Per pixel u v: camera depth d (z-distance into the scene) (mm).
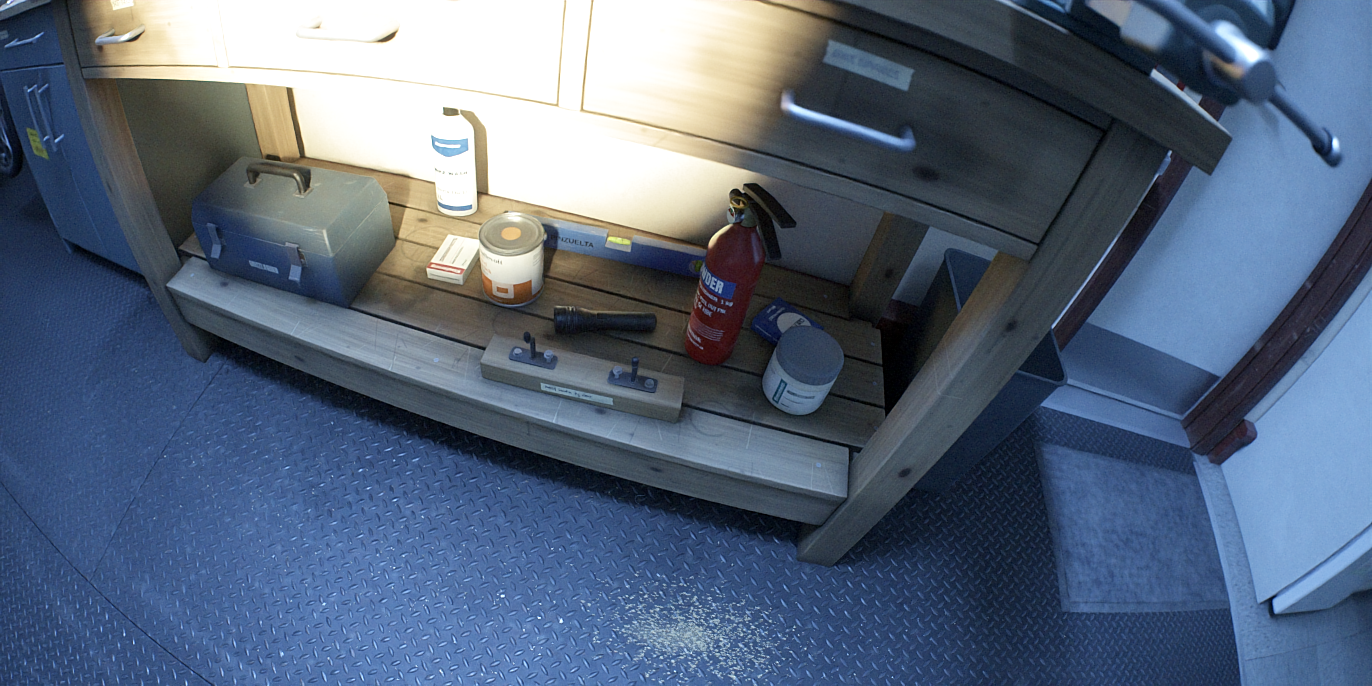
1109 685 807
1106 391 1379
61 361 857
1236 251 962
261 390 979
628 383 823
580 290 994
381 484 915
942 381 597
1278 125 722
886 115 406
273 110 1005
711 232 1182
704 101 431
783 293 1079
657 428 828
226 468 848
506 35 417
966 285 1044
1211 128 294
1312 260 875
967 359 556
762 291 1072
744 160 462
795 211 1106
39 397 774
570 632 813
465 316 909
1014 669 839
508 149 1129
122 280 1069
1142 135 346
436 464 967
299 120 1152
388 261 964
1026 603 938
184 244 898
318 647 694
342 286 840
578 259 1048
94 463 745
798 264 1194
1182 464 1265
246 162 859
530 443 867
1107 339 1255
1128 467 1217
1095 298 1049
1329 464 818
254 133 1116
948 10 311
